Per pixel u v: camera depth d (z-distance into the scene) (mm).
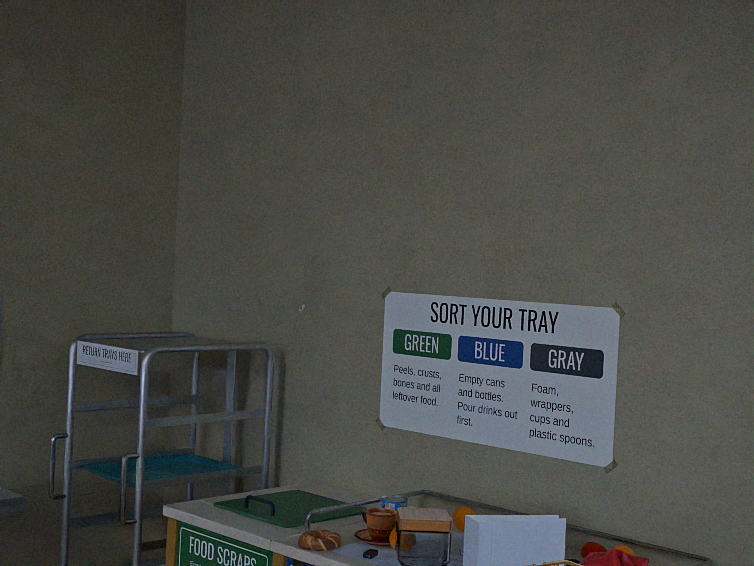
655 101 2845
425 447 3362
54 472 3601
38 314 3843
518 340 3127
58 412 3920
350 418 3583
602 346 2939
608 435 2923
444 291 3319
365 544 2920
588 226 2977
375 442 3505
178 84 4212
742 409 2672
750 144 2668
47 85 3819
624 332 2897
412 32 3423
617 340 2908
